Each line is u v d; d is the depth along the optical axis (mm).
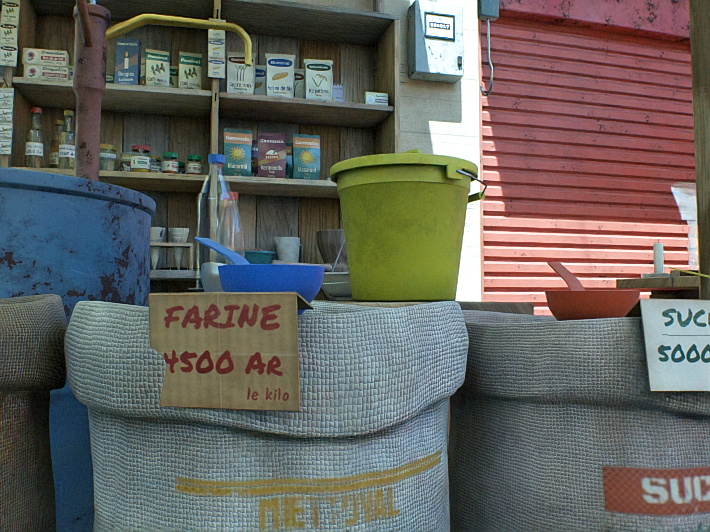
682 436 420
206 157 2574
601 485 423
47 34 2430
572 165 3165
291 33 2637
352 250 964
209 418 335
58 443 829
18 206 800
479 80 3022
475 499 502
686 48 3394
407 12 2869
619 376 417
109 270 913
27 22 2289
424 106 2871
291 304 320
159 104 2394
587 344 424
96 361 353
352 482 349
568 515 431
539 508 445
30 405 407
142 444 356
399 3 2860
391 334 363
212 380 330
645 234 3279
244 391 326
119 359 342
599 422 428
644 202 3272
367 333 354
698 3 909
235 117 2576
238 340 326
